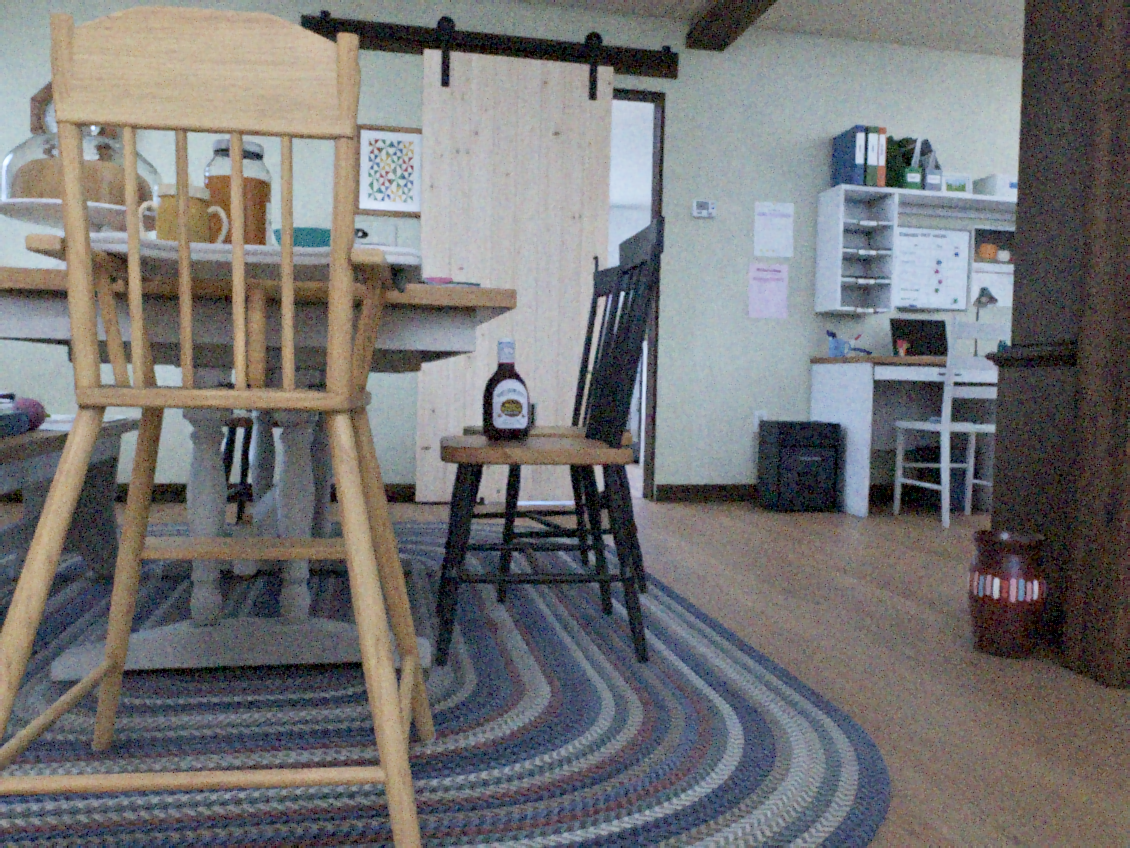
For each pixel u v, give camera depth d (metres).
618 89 4.584
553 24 4.506
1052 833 1.255
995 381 4.412
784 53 4.757
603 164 4.504
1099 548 1.925
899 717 1.691
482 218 4.397
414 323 1.635
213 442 1.798
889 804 1.334
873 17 4.540
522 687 1.791
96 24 1.003
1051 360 2.224
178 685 1.752
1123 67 1.880
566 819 1.254
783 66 4.759
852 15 4.523
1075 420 1.997
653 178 4.745
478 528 3.693
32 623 1.008
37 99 3.971
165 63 1.014
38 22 4.043
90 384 1.060
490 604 2.446
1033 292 2.303
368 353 1.343
